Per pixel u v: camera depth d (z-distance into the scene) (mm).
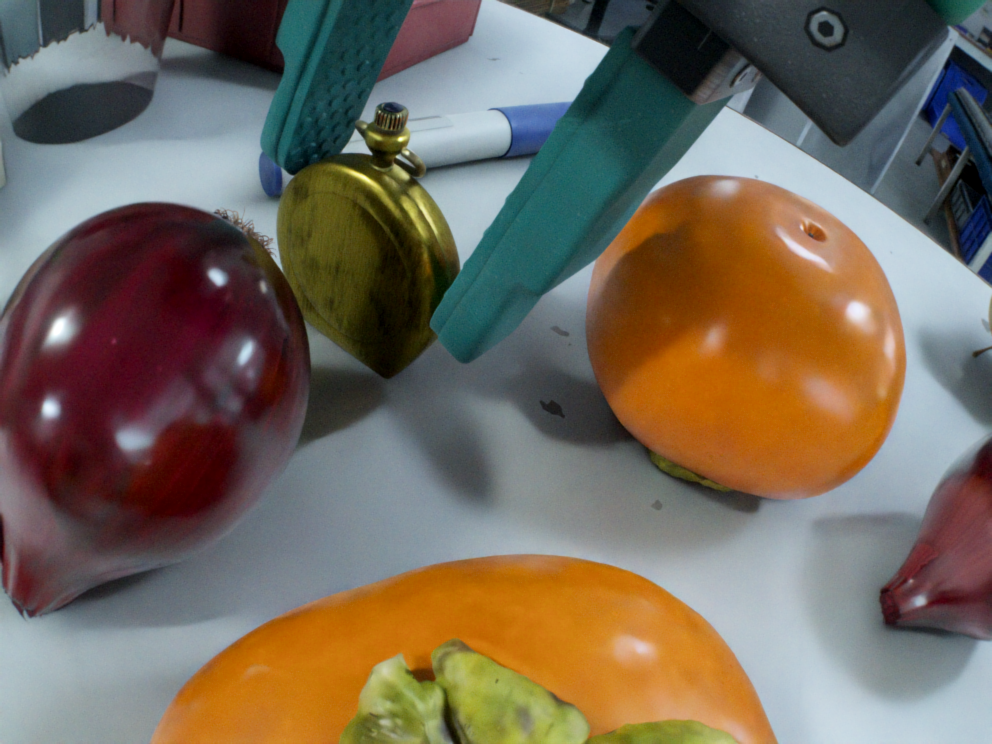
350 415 151
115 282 82
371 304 145
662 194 144
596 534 146
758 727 63
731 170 289
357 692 57
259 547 125
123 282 82
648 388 132
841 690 131
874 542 163
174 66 241
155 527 88
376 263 137
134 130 205
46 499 81
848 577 154
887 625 146
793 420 122
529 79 298
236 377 91
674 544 149
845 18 53
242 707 57
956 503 135
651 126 86
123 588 111
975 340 261
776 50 60
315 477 138
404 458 147
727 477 139
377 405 155
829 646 139
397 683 54
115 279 82
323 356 160
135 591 111
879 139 1496
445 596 68
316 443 144
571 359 180
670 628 67
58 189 177
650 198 146
